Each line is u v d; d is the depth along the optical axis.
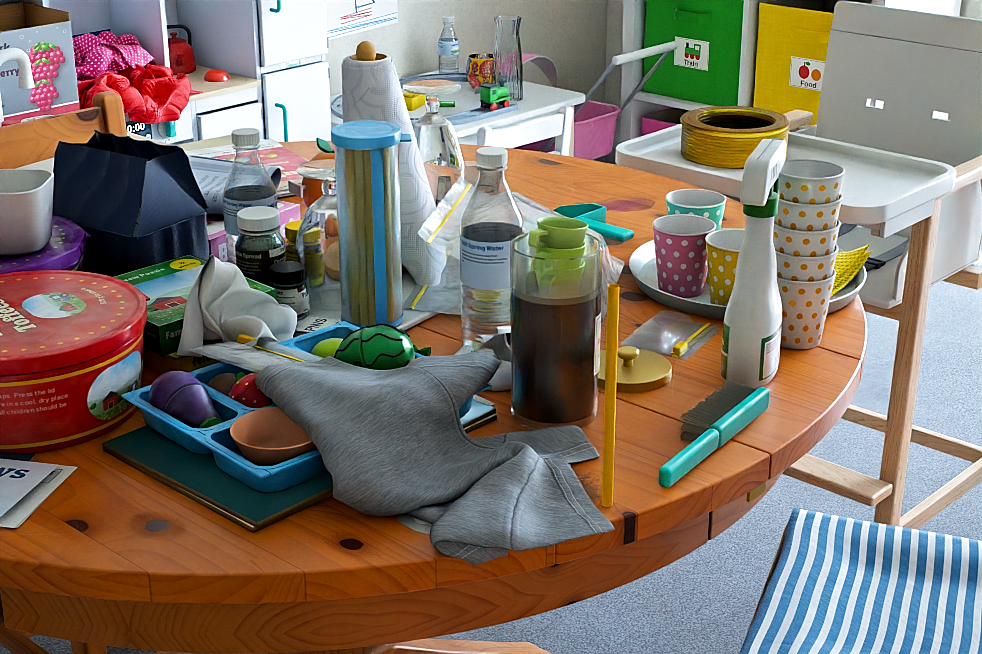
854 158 2.298
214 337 1.517
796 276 1.552
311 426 1.291
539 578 1.325
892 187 2.171
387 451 1.280
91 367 1.371
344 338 1.472
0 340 1.369
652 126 4.179
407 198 1.738
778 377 1.525
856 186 2.176
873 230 2.095
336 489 1.244
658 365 1.528
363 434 1.285
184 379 1.377
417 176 1.748
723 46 3.947
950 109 2.444
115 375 1.399
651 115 4.224
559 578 1.336
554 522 1.253
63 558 1.209
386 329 1.452
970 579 1.711
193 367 1.537
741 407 1.406
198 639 1.281
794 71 3.823
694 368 1.546
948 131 2.452
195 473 1.320
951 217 2.338
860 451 3.038
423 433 1.317
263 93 3.362
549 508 1.271
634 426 1.424
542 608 1.338
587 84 4.678
